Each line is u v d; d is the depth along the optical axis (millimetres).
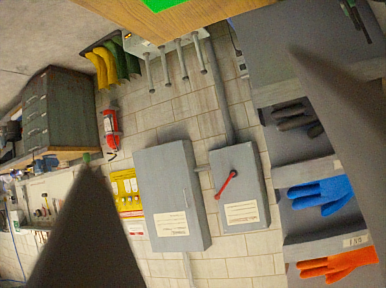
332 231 566
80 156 2658
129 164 2446
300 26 643
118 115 2520
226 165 1851
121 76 2171
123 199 2427
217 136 2067
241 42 723
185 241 1985
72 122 2329
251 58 710
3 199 3757
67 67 2372
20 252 3655
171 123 2252
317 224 618
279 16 669
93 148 2493
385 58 469
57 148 2082
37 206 3217
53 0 1349
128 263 72
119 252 72
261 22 694
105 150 2590
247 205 1774
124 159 2474
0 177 2748
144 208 2160
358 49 568
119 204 2463
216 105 2075
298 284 627
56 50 1992
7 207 3808
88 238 64
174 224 2030
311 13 625
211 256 2063
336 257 525
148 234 2142
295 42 652
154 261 2314
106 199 78
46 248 53
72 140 2287
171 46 2028
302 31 641
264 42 692
